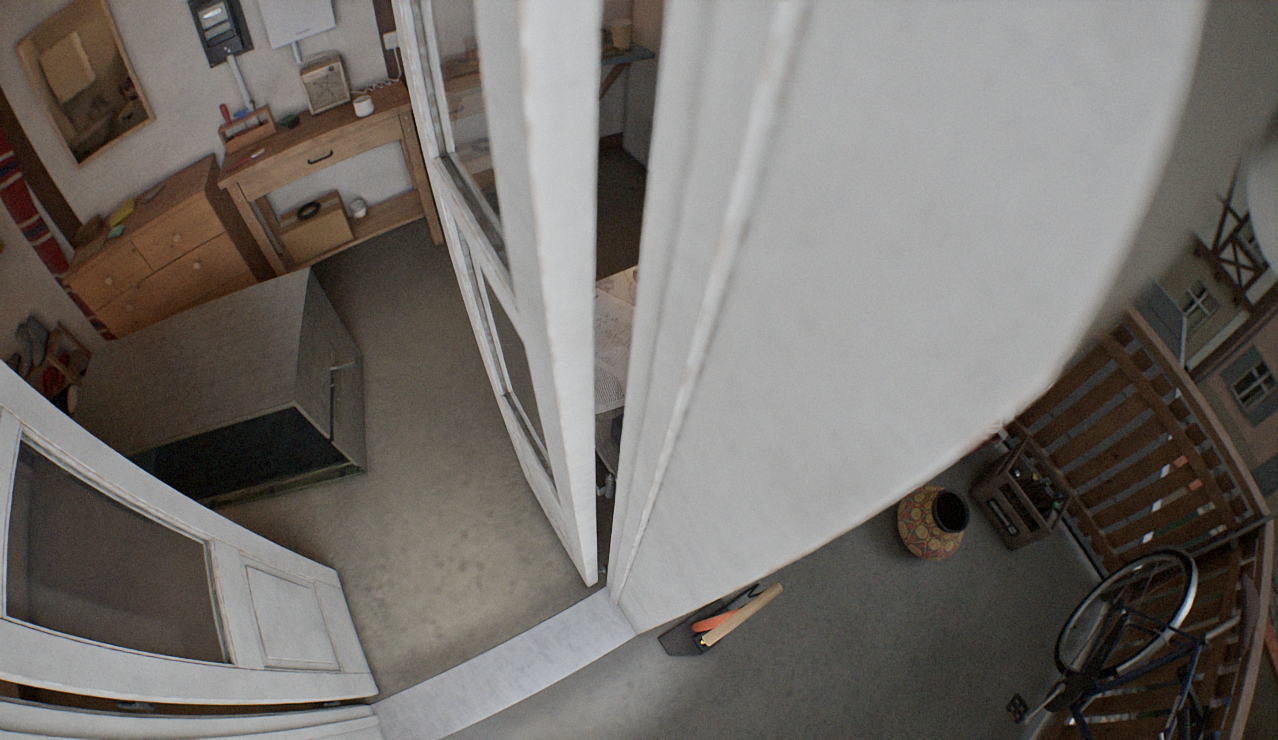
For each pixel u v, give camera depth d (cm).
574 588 149.6
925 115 10.4
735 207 18.0
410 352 198.5
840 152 13.6
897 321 14.5
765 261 19.4
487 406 186.7
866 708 127.2
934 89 9.8
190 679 48.8
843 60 11.7
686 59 17.5
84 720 23.6
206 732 47.7
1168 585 104.1
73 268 107.9
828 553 161.1
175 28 101.4
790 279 18.5
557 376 39.7
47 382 125.5
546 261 28.8
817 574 156.4
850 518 21.1
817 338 18.5
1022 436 175.6
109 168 115.9
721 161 17.2
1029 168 8.5
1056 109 7.2
